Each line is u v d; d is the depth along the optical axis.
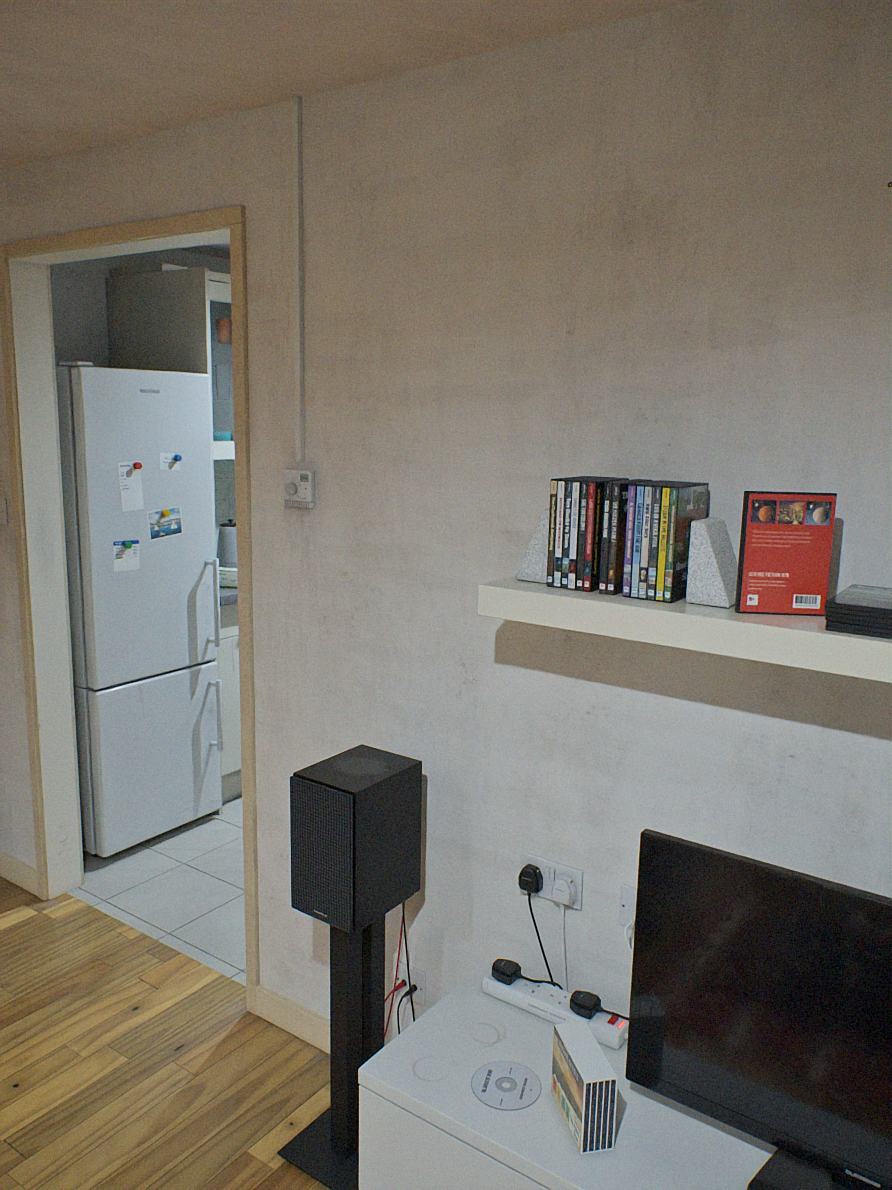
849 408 1.489
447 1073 1.629
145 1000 2.618
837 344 1.486
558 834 1.923
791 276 1.512
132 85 1.989
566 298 1.745
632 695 1.781
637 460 1.709
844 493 1.511
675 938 1.458
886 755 1.530
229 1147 2.102
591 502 1.585
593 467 1.762
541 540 1.673
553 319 1.767
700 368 1.618
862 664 1.308
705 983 1.439
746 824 1.685
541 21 1.626
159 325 3.615
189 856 3.465
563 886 1.892
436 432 1.959
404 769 1.946
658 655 1.739
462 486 1.940
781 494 1.422
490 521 1.912
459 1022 1.766
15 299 2.791
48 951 2.844
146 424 3.269
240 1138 2.128
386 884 1.943
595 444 1.753
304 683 2.291
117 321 3.758
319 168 2.040
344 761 1.983
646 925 1.484
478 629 1.967
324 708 2.263
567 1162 1.439
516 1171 1.462
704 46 1.540
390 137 1.922
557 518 1.627
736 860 1.381
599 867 1.877
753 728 1.653
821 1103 1.358
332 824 1.853
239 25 1.668
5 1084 2.283
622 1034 1.701
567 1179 1.407
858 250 1.450
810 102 1.460
